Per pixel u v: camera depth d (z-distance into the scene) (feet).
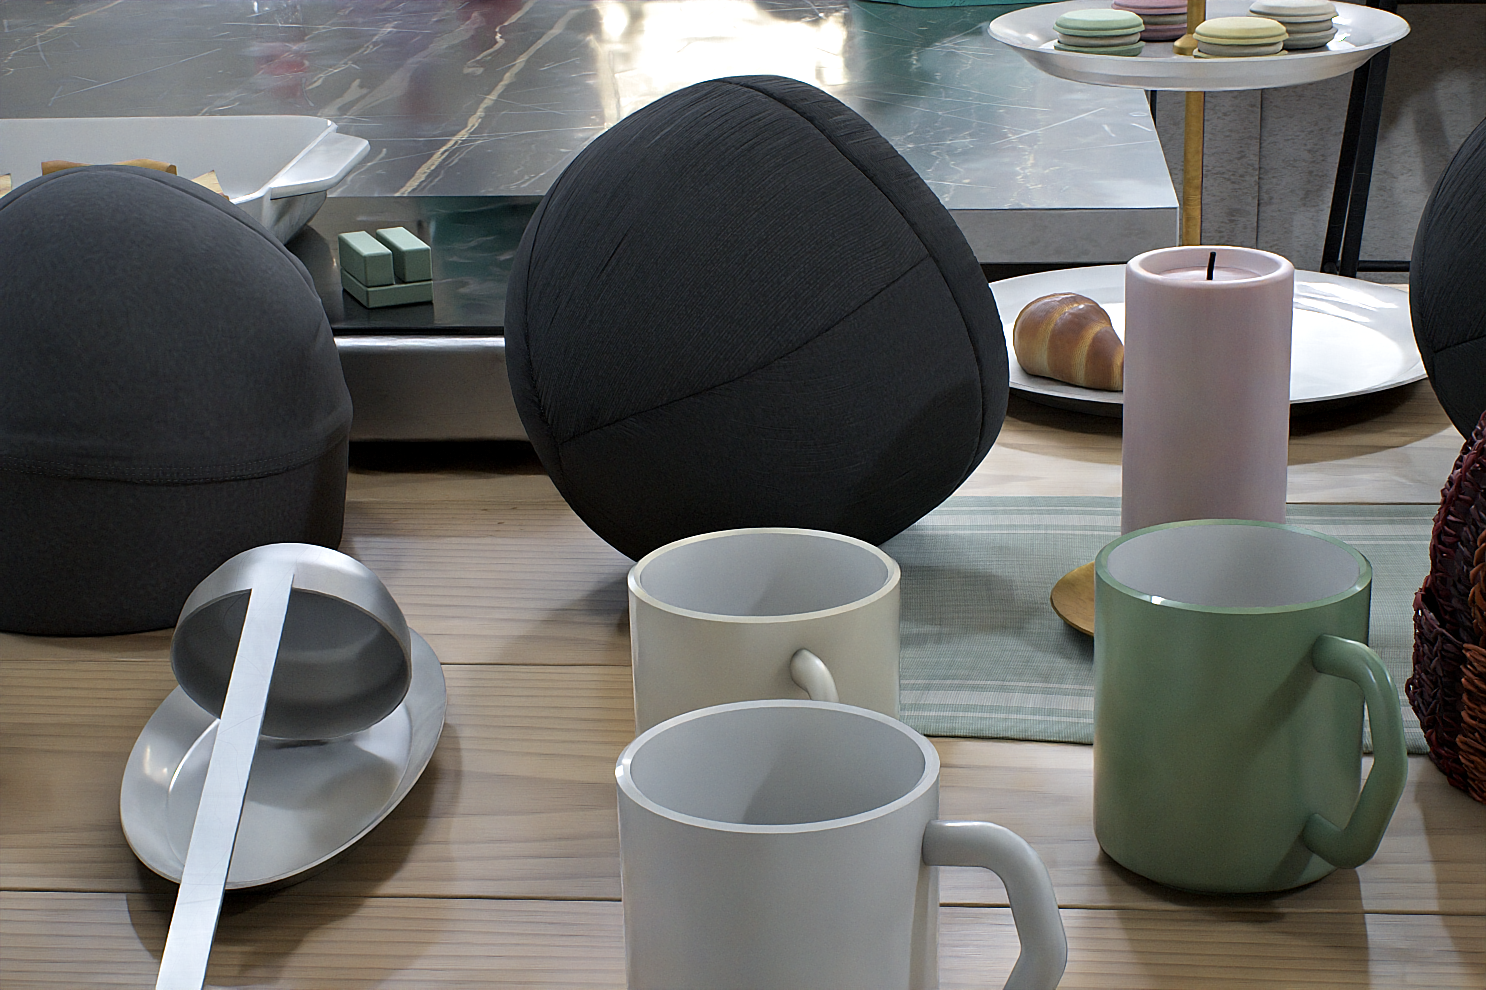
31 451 3.437
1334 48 4.407
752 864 2.200
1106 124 6.202
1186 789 2.690
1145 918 2.704
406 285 4.202
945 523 3.820
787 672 2.646
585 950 2.671
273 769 3.066
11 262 3.493
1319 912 2.712
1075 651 3.364
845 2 8.044
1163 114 12.354
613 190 3.447
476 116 6.493
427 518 3.913
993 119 6.292
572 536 3.824
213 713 3.105
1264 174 12.428
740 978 2.236
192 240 3.539
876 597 2.681
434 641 3.459
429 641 3.460
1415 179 12.375
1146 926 2.688
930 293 3.471
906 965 2.279
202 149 4.846
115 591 3.485
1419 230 3.823
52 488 3.449
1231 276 3.299
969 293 3.518
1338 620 2.650
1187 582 2.877
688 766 2.421
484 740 3.160
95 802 3.027
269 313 3.565
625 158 3.478
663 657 2.686
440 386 4.074
